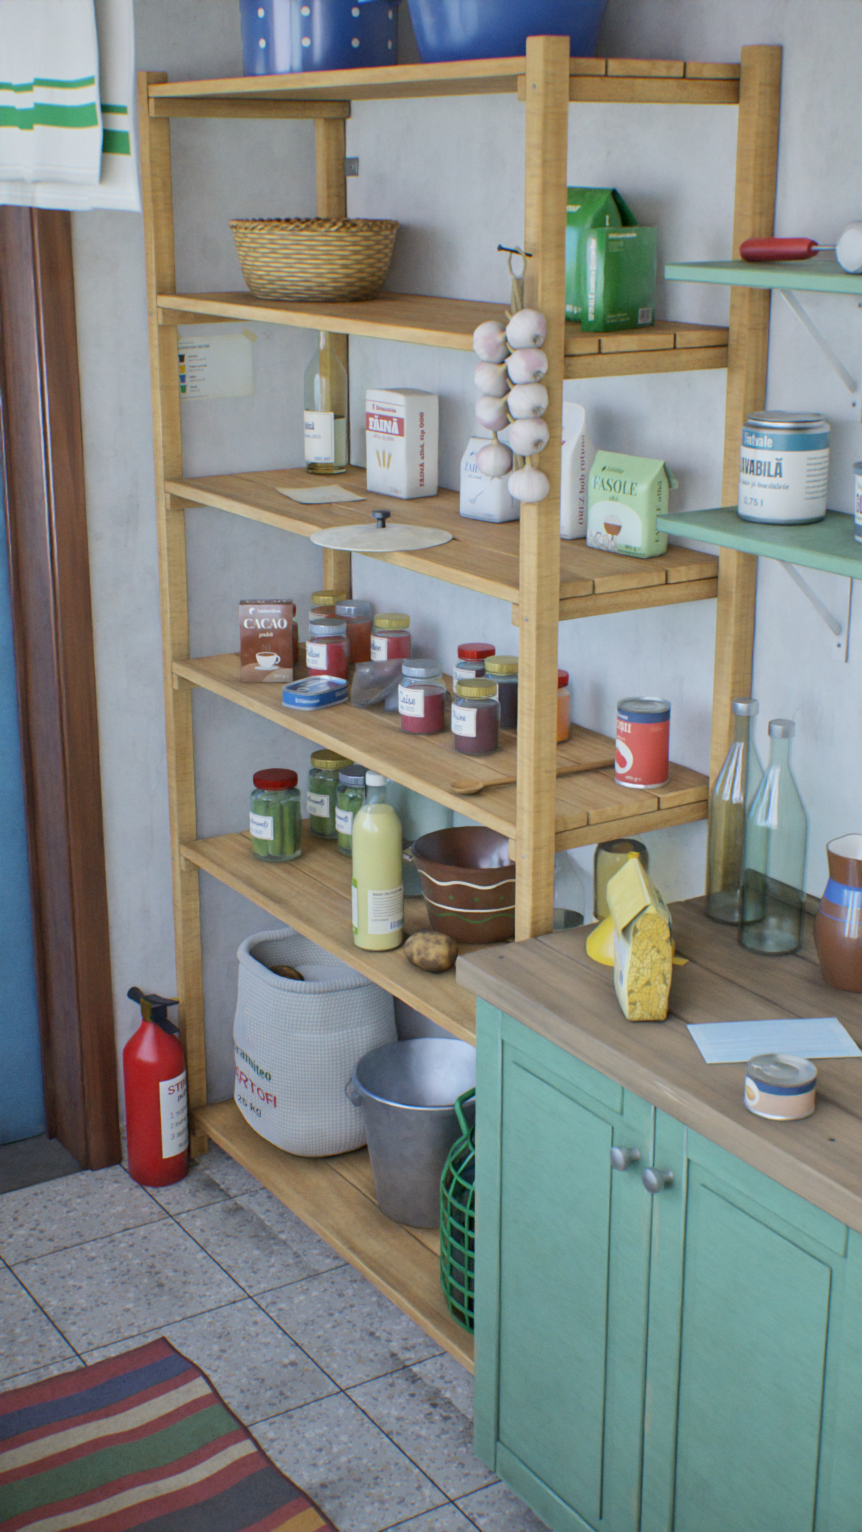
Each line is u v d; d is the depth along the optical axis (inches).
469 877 114.79
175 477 127.89
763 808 103.78
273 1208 135.49
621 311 96.93
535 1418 98.62
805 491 91.16
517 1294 98.15
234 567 134.79
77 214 122.55
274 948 138.92
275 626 124.51
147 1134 136.89
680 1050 85.61
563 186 88.67
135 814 135.48
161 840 137.11
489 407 91.53
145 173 122.29
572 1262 93.28
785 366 96.97
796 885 102.53
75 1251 130.20
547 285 89.55
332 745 113.65
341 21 111.22
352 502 118.94
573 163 108.64
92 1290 125.71
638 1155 86.90
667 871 111.78
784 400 97.42
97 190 70.82
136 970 138.68
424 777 106.35
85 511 127.28
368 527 107.87
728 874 105.35
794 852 102.24
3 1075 142.10
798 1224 78.27
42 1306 123.98
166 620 130.54
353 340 131.85
